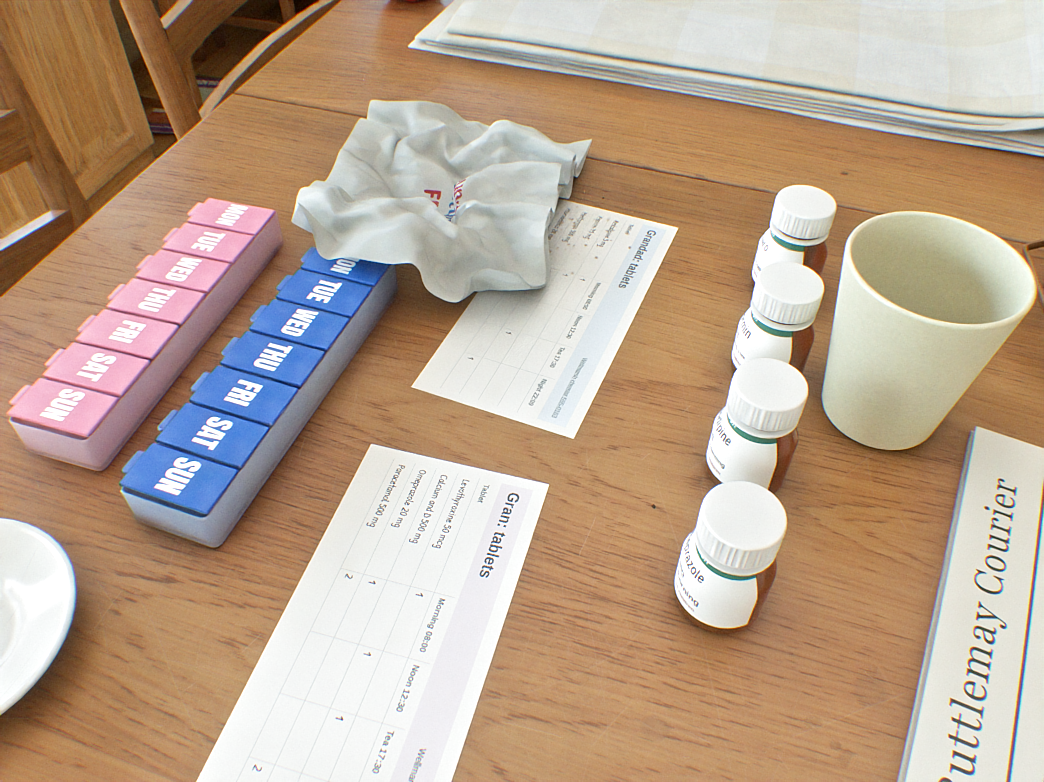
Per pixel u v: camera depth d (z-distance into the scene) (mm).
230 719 372
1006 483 451
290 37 1049
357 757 361
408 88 750
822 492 457
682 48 762
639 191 645
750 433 421
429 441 479
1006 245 432
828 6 837
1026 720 364
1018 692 373
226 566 424
